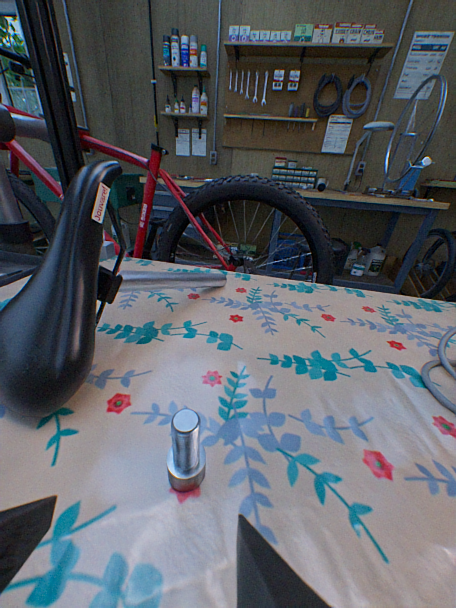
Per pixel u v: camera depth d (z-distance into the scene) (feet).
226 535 0.524
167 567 0.477
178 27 6.536
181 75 6.961
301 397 0.863
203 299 1.456
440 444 0.744
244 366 0.981
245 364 0.991
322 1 5.877
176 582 0.461
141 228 2.849
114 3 6.525
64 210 0.733
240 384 0.896
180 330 1.165
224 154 7.792
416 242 6.282
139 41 6.812
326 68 6.368
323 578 0.479
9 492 0.565
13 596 0.433
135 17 6.587
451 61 5.992
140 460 0.644
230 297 1.503
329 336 1.208
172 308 1.339
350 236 8.336
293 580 0.173
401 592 0.470
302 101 6.770
